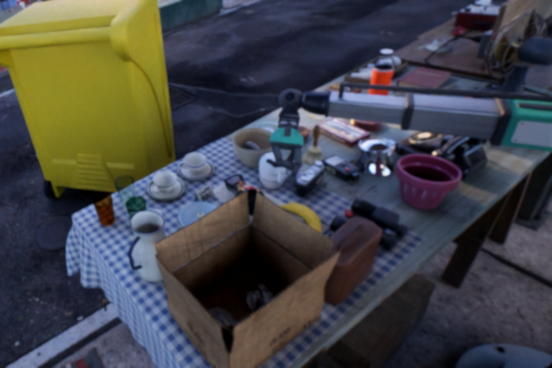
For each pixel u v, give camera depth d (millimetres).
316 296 842
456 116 904
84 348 1692
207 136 2973
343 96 1065
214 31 5136
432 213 1085
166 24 5389
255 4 5879
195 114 3306
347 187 1238
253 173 1393
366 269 927
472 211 1064
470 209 1071
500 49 1355
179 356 885
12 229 2484
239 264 1055
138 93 1940
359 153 1293
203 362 862
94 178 2332
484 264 1656
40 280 2075
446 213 1076
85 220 1356
